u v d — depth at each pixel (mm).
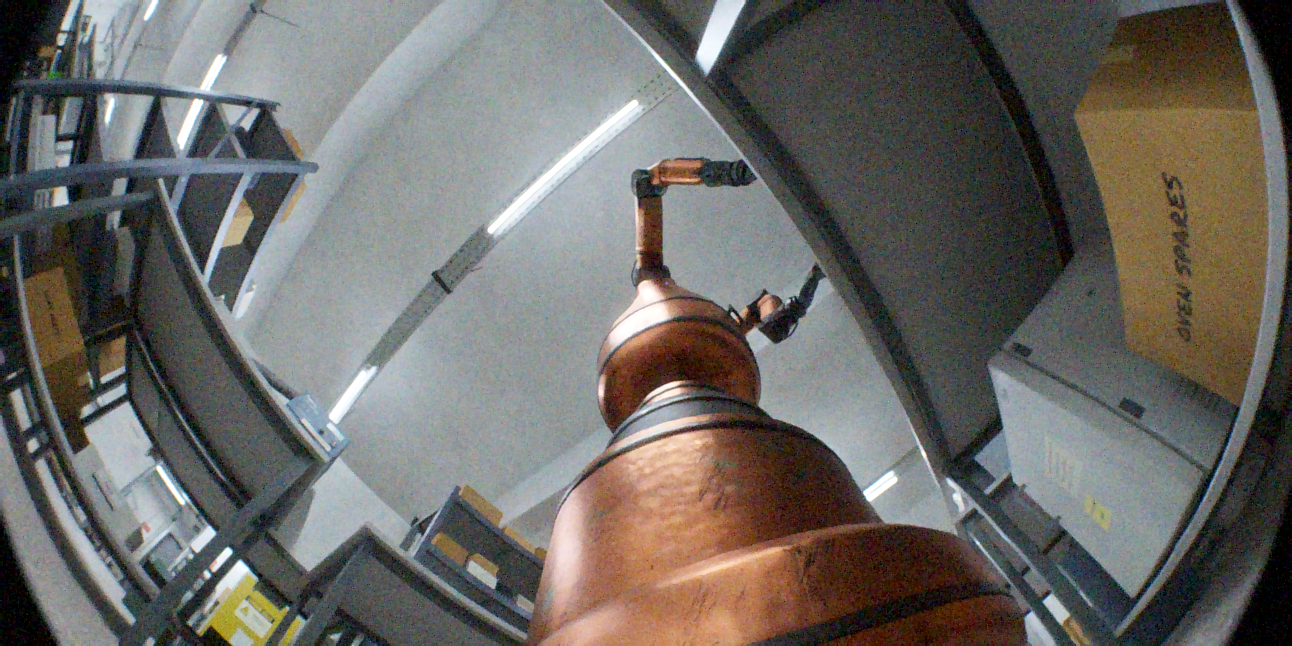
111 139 2120
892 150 683
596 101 2664
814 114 669
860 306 773
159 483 3616
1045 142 616
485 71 2574
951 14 578
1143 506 199
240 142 1194
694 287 3044
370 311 3090
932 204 711
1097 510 325
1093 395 338
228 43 1685
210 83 1775
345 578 668
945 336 793
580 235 2935
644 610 143
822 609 110
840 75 644
